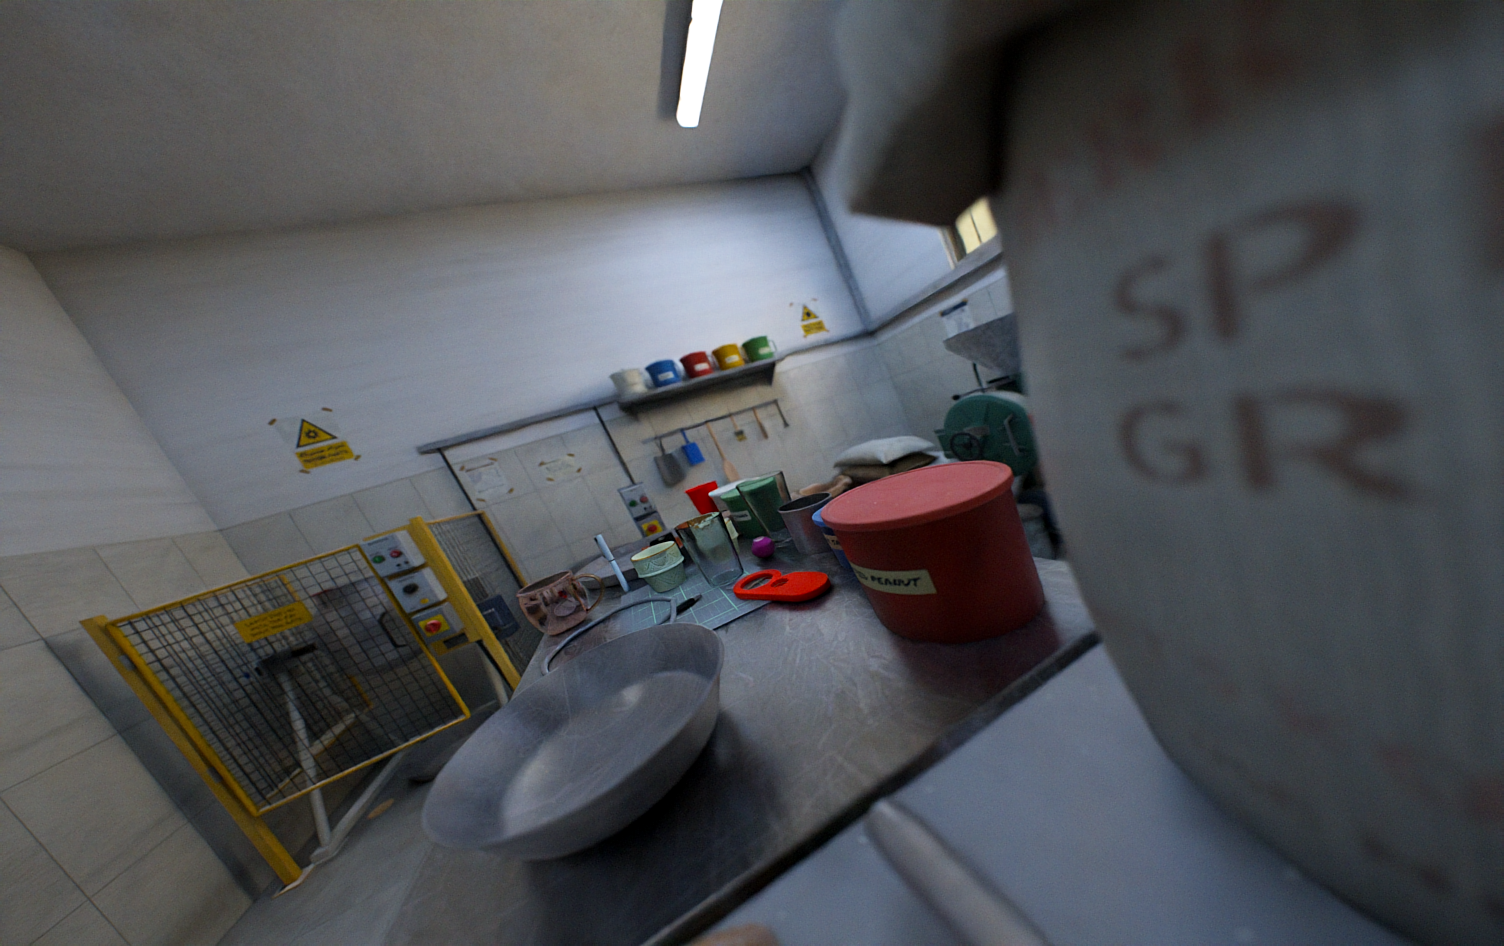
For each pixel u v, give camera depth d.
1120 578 0.115
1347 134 0.053
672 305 2.462
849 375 2.871
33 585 1.200
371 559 1.342
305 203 1.797
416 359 2.035
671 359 2.276
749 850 0.200
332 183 1.746
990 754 0.172
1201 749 0.116
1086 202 0.086
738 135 2.242
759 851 0.198
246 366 1.826
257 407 1.837
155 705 1.227
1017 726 0.181
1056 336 0.105
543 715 0.335
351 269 1.953
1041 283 0.105
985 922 0.102
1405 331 0.054
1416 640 0.064
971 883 0.110
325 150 1.602
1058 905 0.120
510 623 1.826
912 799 0.164
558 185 2.172
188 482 1.761
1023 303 0.121
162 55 1.189
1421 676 0.066
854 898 0.138
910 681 0.278
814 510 0.583
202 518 1.752
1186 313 0.076
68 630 1.221
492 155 1.866
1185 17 0.062
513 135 1.802
